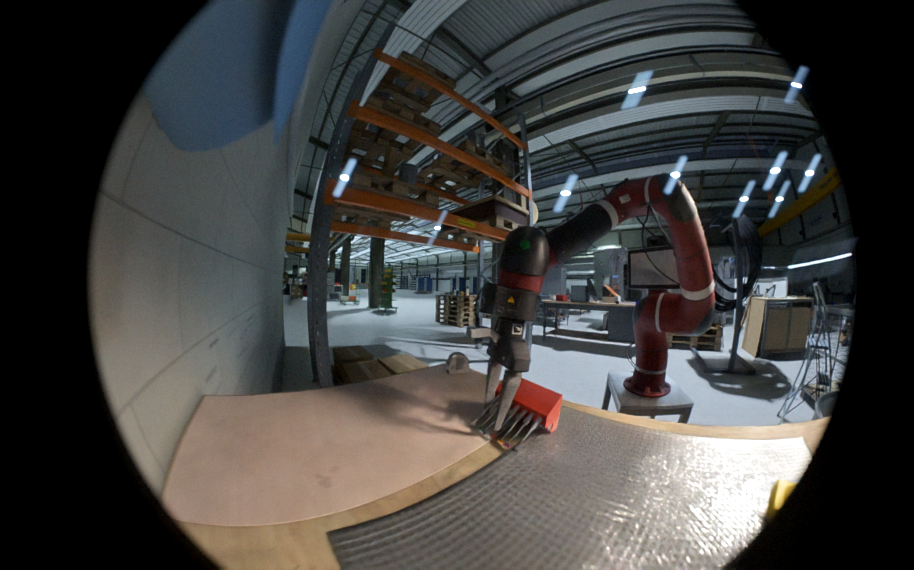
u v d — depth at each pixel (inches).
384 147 79.21
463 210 115.89
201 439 4.12
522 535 5.01
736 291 57.92
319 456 8.52
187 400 5.40
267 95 4.16
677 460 6.54
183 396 5.04
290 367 82.90
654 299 21.96
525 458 10.64
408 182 68.09
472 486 8.44
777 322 42.39
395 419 14.52
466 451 11.43
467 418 15.50
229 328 18.72
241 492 3.12
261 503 3.33
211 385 10.29
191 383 6.74
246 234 26.60
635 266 28.16
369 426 13.01
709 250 362.74
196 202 8.32
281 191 60.60
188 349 7.51
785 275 165.60
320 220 48.35
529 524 5.61
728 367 55.86
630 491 5.97
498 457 10.92
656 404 19.32
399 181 63.00
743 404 30.13
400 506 6.56
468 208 113.05
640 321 23.88
